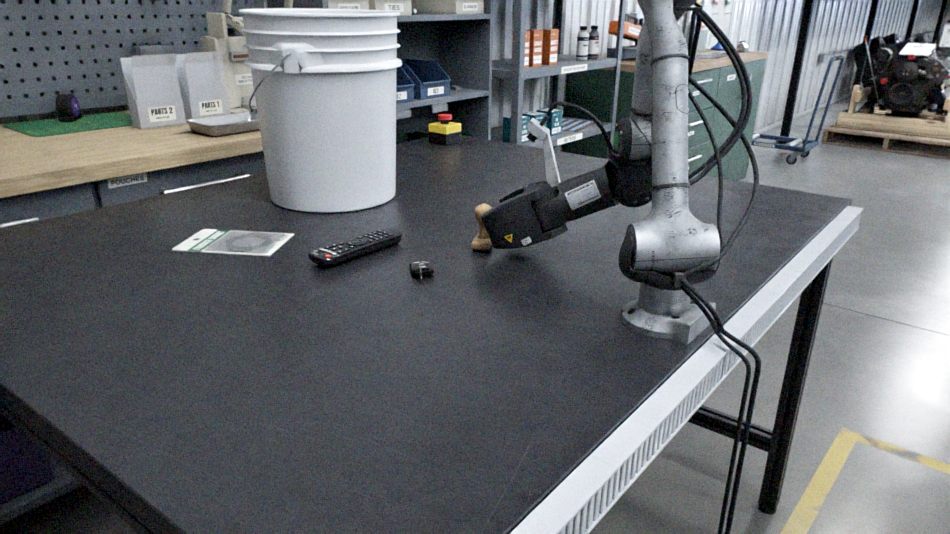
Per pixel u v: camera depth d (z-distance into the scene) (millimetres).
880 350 2629
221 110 1959
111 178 1507
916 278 3302
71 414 713
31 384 765
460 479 624
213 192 1485
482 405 736
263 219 1317
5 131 1735
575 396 755
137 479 620
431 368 807
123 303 962
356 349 847
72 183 1416
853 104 6235
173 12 2067
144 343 855
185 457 650
